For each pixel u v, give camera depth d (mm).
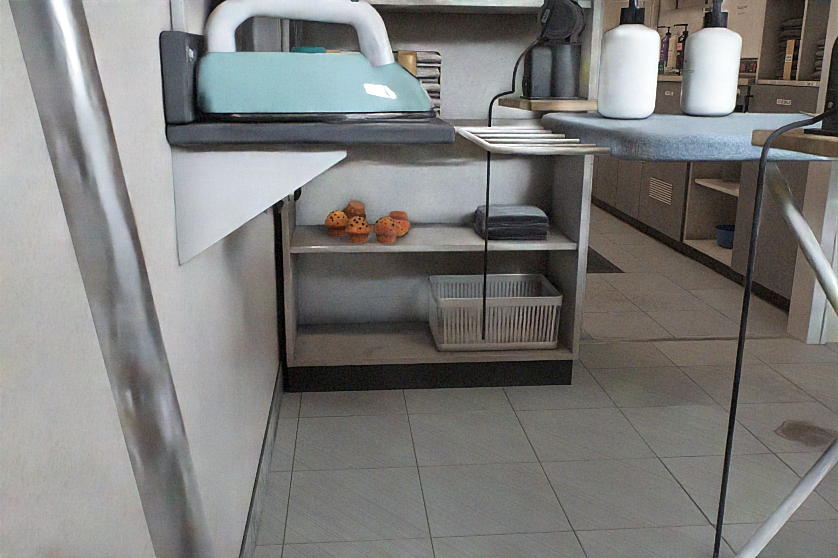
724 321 3080
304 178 934
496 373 2422
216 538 1186
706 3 4632
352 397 2349
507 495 1821
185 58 869
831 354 2735
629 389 2425
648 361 2656
